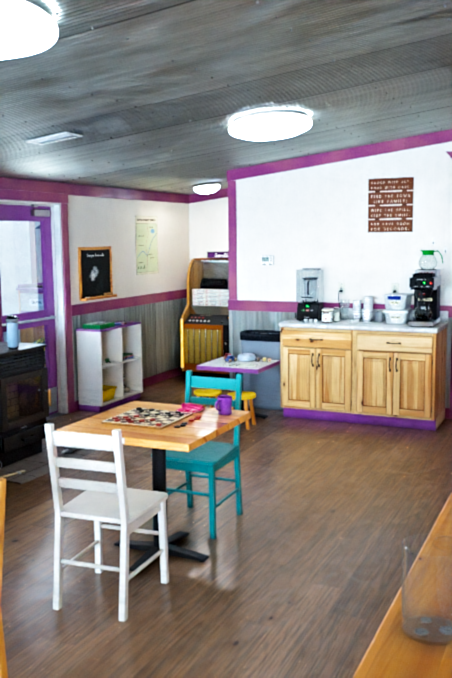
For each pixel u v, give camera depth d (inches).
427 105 228.23
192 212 390.21
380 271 296.12
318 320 296.31
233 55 152.16
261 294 317.21
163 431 156.94
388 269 294.79
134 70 154.34
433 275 271.29
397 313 282.91
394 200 290.00
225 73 164.26
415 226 288.85
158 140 232.84
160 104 185.37
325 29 142.10
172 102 185.17
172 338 380.30
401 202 289.04
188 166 292.54
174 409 176.69
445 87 206.39
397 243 292.27
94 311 318.65
